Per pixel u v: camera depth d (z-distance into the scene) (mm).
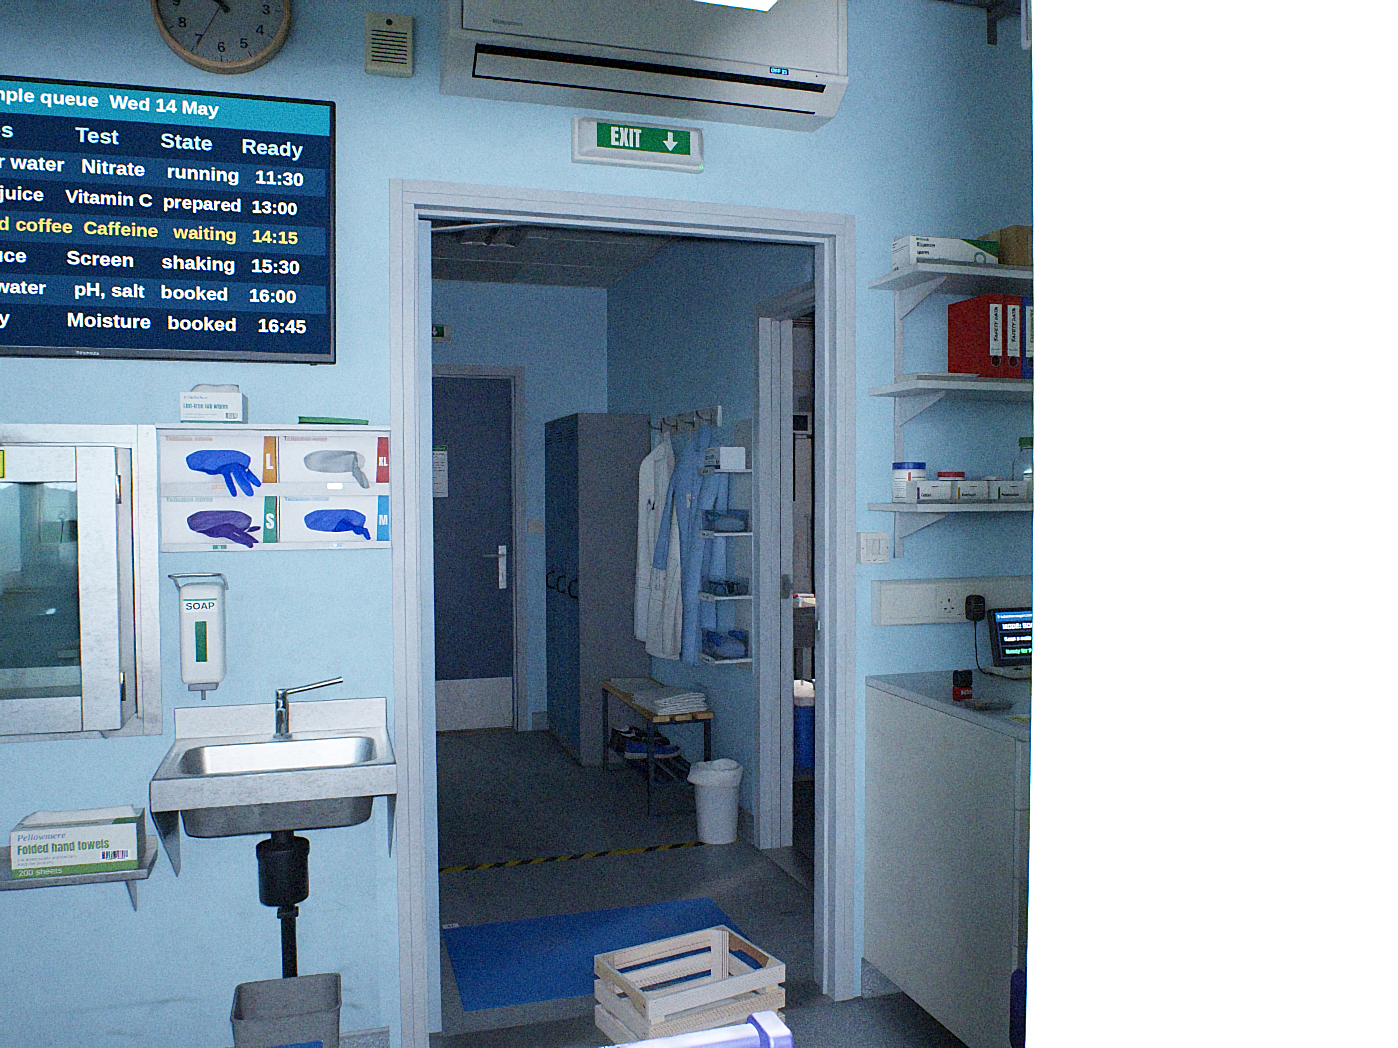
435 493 6371
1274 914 121
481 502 6457
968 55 3087
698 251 4975
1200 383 132
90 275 2351
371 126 2590
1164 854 138
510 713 6542
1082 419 153
